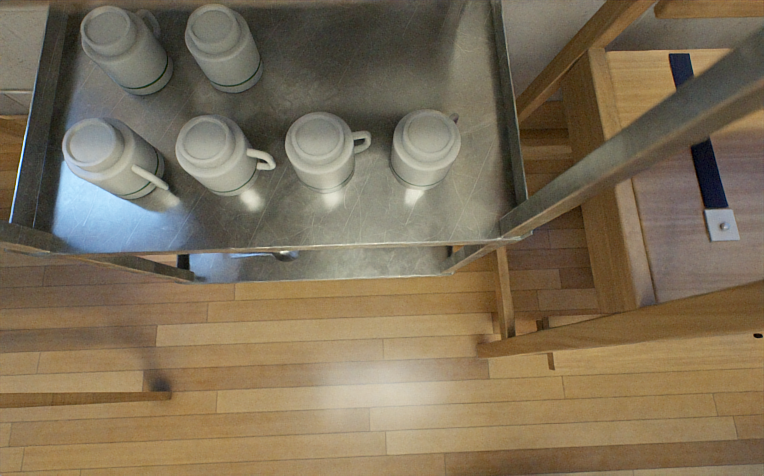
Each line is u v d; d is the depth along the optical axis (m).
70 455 0.771
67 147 0.340
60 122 0.418
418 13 0.456
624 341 0.352
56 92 0.427
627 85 0.383
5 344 0.818
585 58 0.398
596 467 0.778
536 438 0.789
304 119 0.349
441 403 0.802
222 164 0.350
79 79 0.430
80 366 0.810
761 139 0.371
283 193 0.403
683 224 0.351
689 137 0.177
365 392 0.805
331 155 0.341
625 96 0.380
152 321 0.832
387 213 0.399
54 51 0.426
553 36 0.647
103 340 0.822
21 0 0.087
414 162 0.353
